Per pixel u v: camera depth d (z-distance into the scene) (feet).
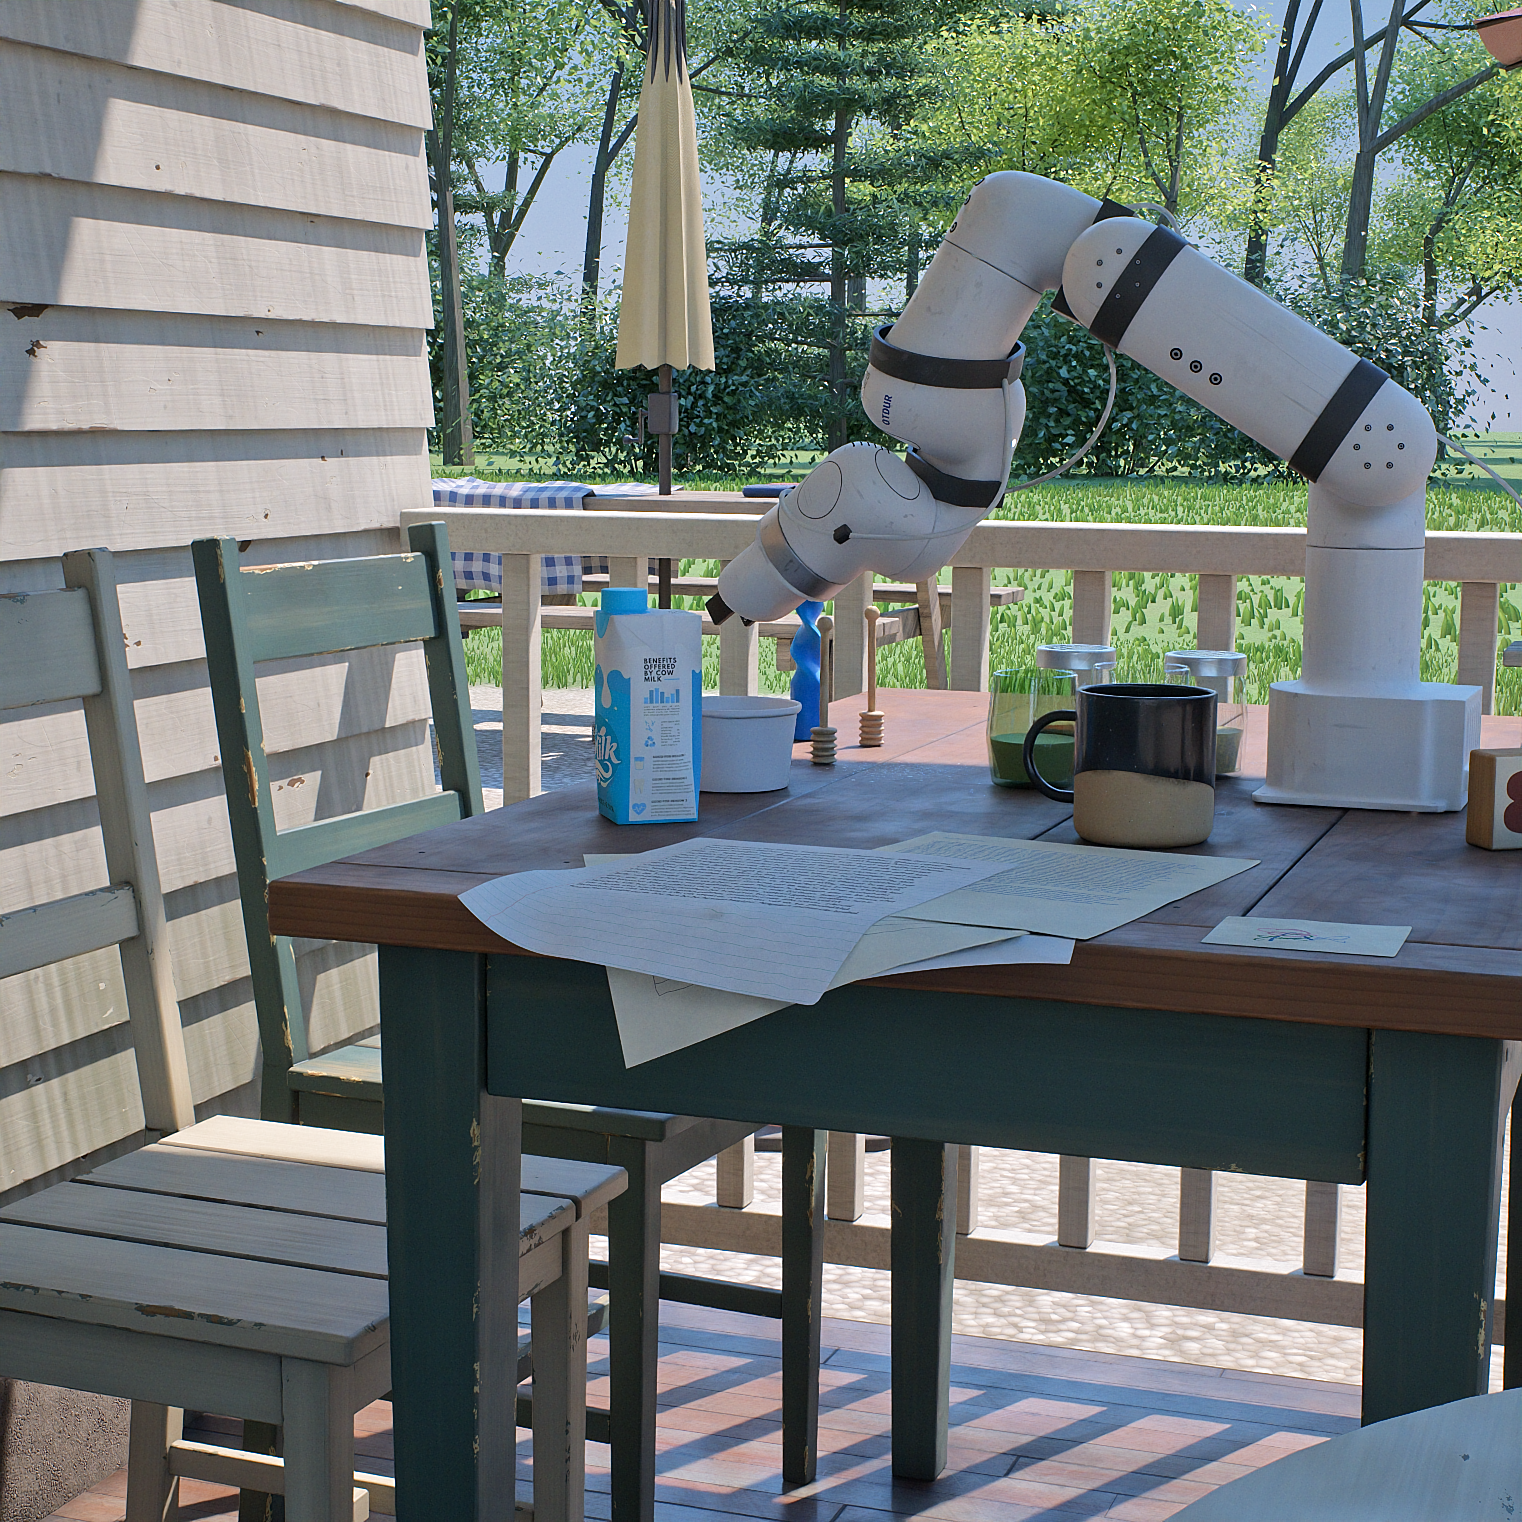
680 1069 4.919
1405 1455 2.366
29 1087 7.851
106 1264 5.827
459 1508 5.184
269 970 7.600
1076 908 4.744
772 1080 4.860
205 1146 6.751
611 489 27.551
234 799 7.581
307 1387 5.497
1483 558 8.446
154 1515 7.103
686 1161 7.428
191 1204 6.265
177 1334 5.541
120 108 8.013
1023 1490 8.342
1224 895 4.905
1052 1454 8.630
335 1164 6.612
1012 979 4.500
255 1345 5.472
